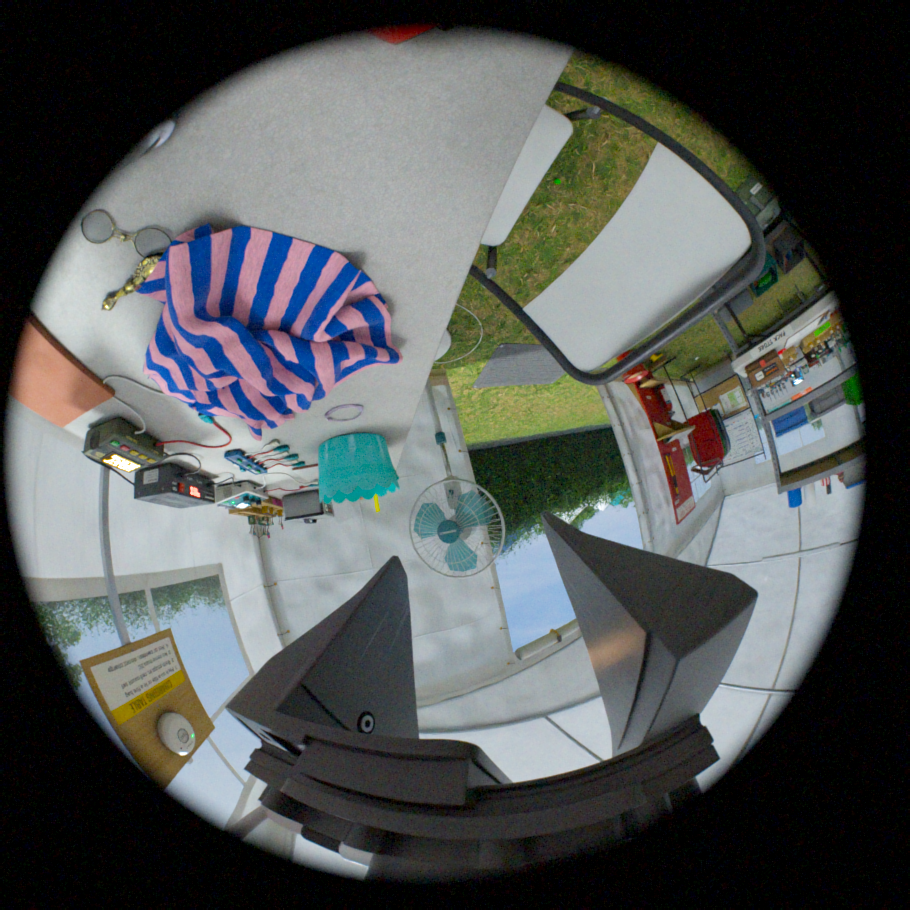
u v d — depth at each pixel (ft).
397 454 2.565
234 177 0.196
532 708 3.947
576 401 9.891
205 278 0.338
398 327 0.872
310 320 0.614
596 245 0.853
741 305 2.357
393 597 0.287
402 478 4.836
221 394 0.780
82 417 0.419
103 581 0.601
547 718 3.643
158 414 0.776
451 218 0.477
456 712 3.691
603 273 0.930
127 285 0.223
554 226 2.281
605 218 2.051
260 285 0.498
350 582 4.091
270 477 2.283
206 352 0.517
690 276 0.578
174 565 1.568
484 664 4.083
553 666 4.391
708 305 0.540
